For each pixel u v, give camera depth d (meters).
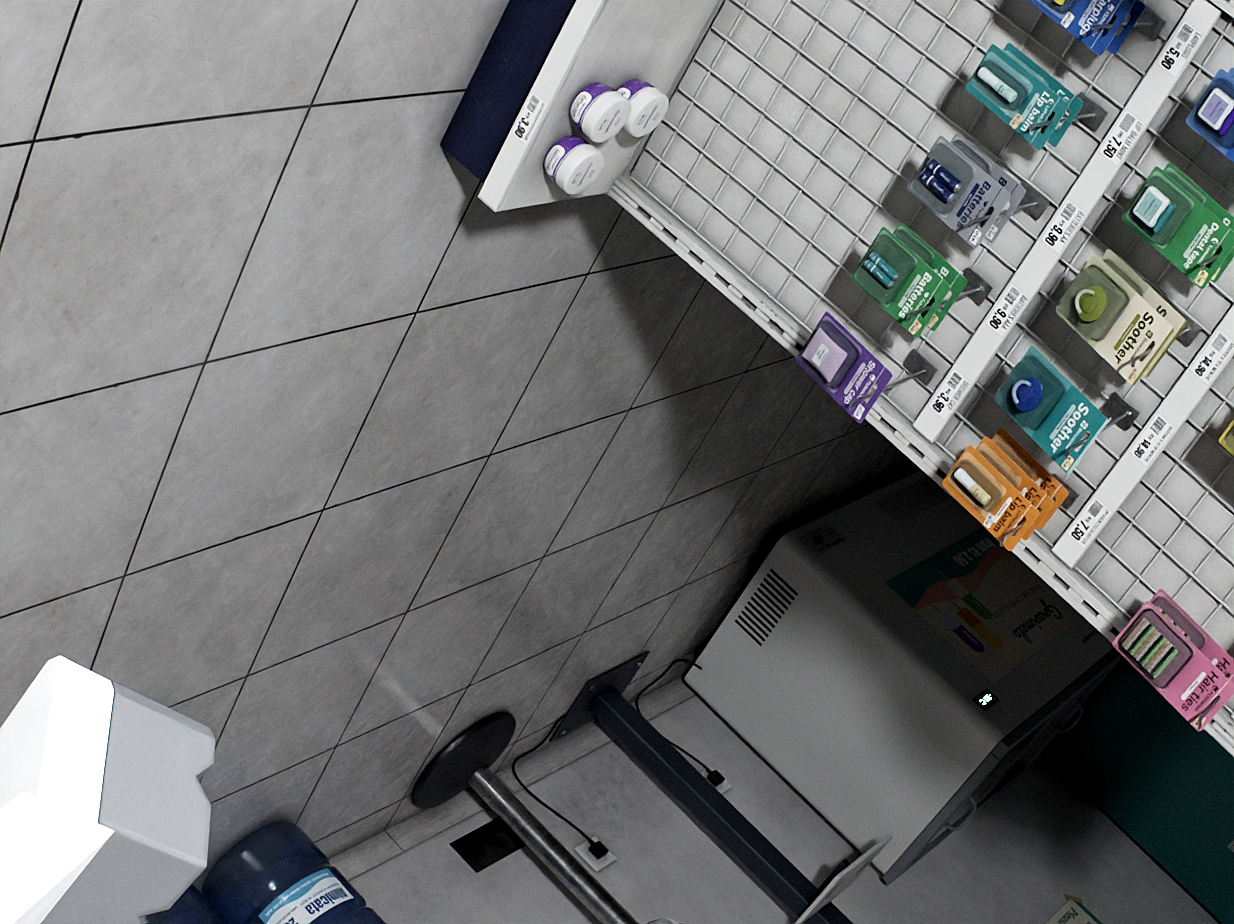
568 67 2.155
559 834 4.461
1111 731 5.365
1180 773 5.245
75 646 2.570
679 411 3.670
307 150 2.154
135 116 1.877
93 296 2.044
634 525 3.957
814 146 2.276
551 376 3.116
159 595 2.652
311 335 2.462
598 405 3.351
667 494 3.970
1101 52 1.849
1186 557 2.089
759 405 3.996
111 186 1.930
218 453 2.498
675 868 4.545
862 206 2.254
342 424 2.702
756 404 3.977
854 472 4.951
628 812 4.630
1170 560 2.103
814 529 4.783
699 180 2.395
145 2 1.760
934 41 2.128
